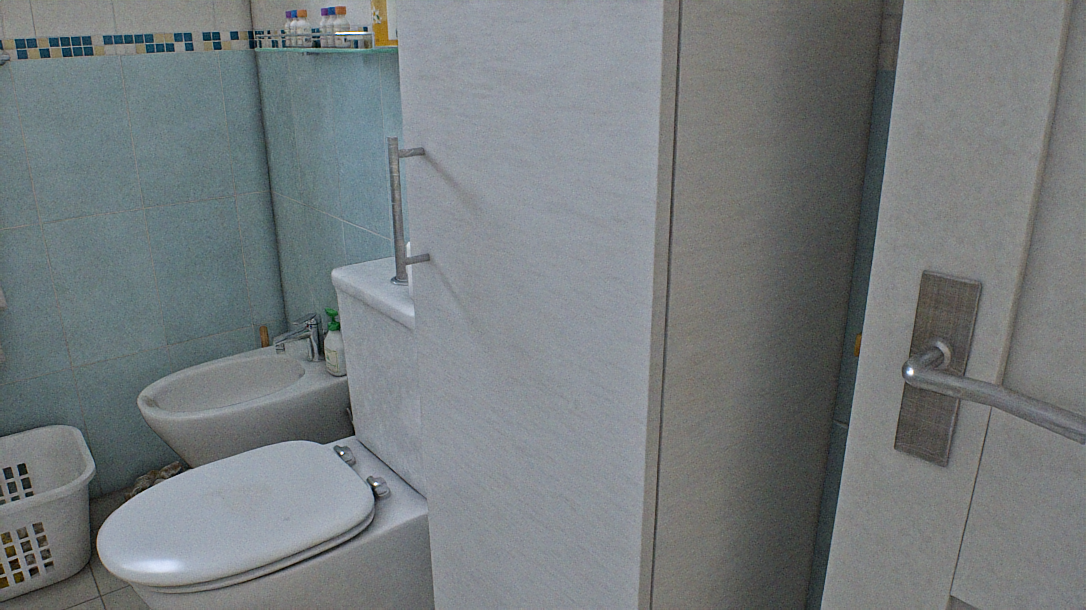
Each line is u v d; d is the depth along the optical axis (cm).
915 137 55.0
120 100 197.3
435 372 99.8
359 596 142.1
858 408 63.4
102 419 214.7
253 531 129.2
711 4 60.9
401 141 159.7
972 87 51.4
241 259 228.4
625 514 74.9
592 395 75.0
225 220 222.5
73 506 180.0
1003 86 49.9
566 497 82.2
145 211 208.2
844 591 68.3
